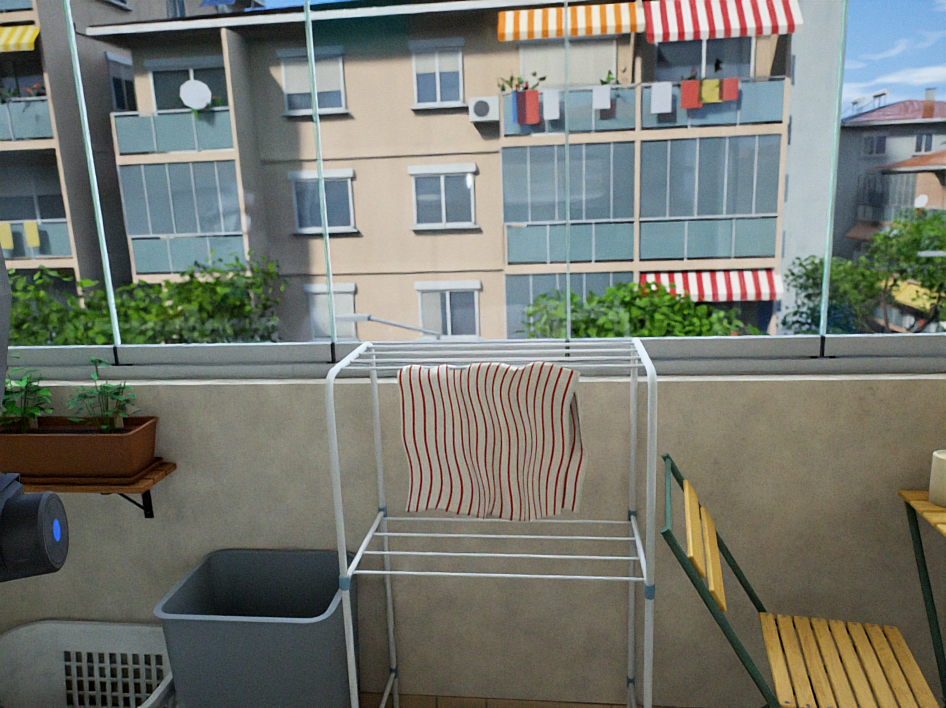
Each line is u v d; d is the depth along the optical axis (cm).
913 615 177.3
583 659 190.5
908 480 170.1
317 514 190.2
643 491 178.3
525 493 144.0
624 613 186.2
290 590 192.4
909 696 136.5
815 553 176.7
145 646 200.8
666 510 139.3
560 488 149.0
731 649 184.9
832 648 151.1
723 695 188.0
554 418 145.0
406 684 198.6
